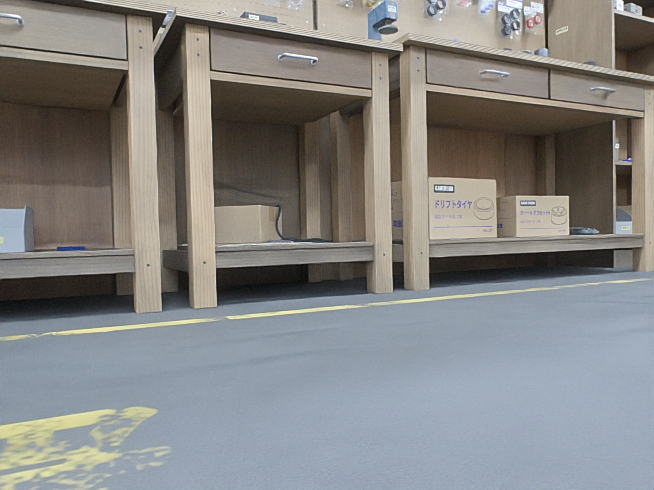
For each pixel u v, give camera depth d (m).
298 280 2.177
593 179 2.583
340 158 2.163
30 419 0.563
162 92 1.765
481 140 2.600
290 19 2.143
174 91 1.611
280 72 1.502
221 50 1.426
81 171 1.811
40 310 1.453
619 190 3.056
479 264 2.607
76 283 1.810
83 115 1.811
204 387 0.668
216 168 2.018
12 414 0.581
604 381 0.654
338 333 1.012
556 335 0.944
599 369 0.710
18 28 1.216
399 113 2.123
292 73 1.519
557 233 2.168
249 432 0.511
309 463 0.439
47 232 1.768
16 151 1.725
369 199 1.677
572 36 2.659
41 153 1.757
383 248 1.666
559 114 2.211
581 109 2.067
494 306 1.324
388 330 1.031
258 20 1.451
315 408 0.577
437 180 1.906
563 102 2.022
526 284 1.842
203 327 1.115
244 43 1.454
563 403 0.575
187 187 1.430
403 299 1.506
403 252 1.770
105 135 1.843
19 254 1.229
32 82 1.459
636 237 2.237
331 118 2.190
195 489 0.398
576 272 2.300
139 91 1.336
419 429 0.509
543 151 2.701
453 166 2.525
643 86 2.224
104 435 0.512
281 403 0.597
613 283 1.807
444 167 2.501
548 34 2.786
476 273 2.373
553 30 2.757
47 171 1.766
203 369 0.760
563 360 0.763
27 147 1.739
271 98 1.688
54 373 0.757
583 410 0.551
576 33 2.638
